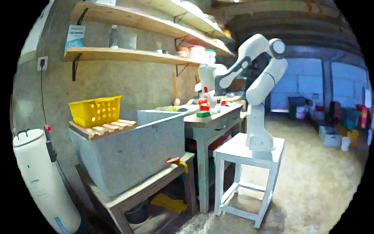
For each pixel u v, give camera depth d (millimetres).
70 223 381
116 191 534
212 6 2171
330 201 715
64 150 714
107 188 504
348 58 2942
